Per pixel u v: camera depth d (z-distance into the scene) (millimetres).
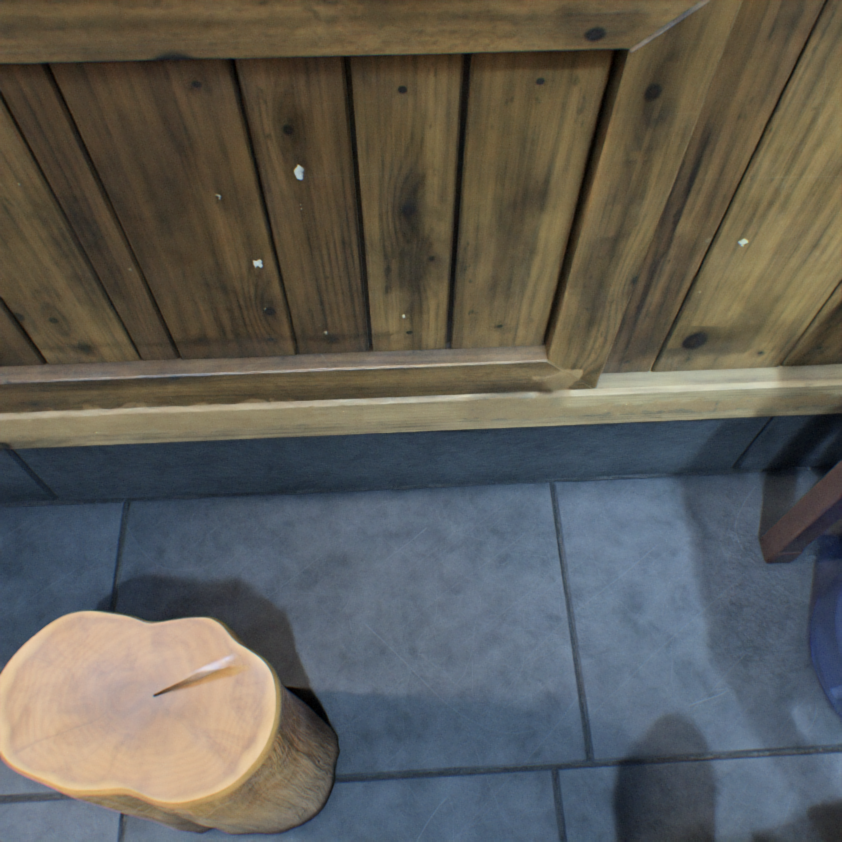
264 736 673
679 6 528
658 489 1212
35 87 576
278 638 1100
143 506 1184
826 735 1056
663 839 997
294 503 1191
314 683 1074
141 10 509
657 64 566
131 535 1164
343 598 1127
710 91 613
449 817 1004
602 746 1045
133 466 1099
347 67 588
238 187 669
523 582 1142
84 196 669
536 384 935
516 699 1070
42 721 676
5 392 885
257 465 1118
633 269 762
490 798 1015
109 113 598
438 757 1035
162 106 595
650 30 542
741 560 1163
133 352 866
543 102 612
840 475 952
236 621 1110
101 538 1162
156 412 934
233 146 631
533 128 633
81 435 969
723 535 1180
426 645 1100
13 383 870
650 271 798
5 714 677
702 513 1195
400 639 1103
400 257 758
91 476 1118
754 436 1128
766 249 778
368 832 995
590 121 630
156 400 917
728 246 770
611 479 1220
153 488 1163
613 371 958
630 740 1049
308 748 832
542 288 810
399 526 1177
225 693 689
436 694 1071
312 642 1099
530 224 728
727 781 1029
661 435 1109
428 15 523
